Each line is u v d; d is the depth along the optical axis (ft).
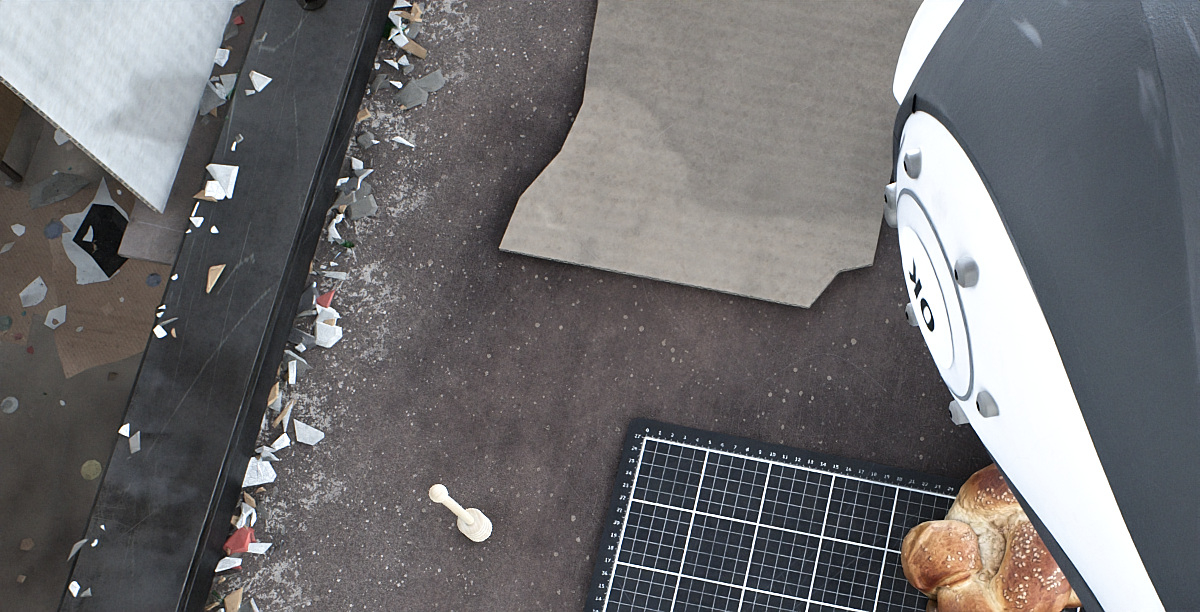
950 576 2.933
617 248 3.306
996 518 2.975
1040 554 2.870
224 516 3.133
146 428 3.116
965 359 0.630
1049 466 0.608
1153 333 0.520
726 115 3.395
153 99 3.177
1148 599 0.588
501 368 3.258
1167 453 0.532
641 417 3.221
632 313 3.286
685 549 3.130
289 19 3.371
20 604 5.960
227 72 3.383
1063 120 0.529
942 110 0.586
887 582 3.103
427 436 3.219
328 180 3.332
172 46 3.211
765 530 3.138
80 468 6.107
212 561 3.117
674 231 3.315
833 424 3.207
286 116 3.305
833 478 3.165
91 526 3.062
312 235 3.303
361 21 3.366
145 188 3.207
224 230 3.234
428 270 3.323
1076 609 3.079
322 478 3.199
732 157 3.365
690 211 3.329
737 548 3.129
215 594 3.135
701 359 3.254
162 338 3.170
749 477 3.170
